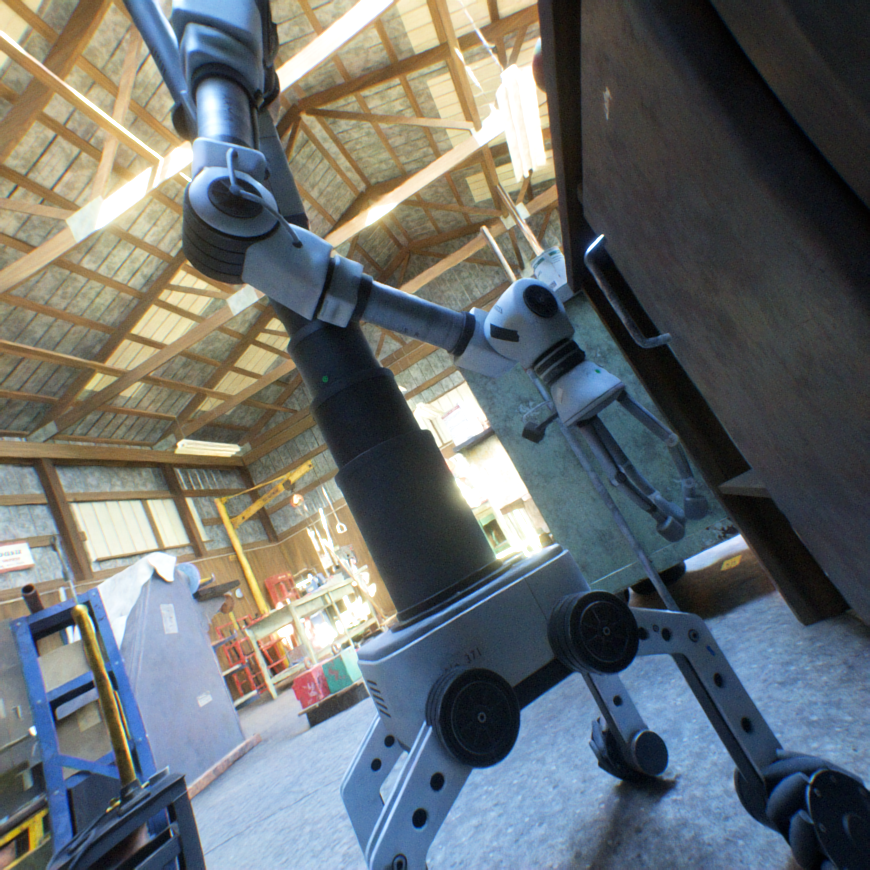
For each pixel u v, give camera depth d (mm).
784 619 1259
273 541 11743
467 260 11279
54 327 7163
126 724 2020
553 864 857
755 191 399
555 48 622
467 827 1092
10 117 5450
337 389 795
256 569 10656
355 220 6974
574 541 1563
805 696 943
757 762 658
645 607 1926
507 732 568
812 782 612
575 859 842
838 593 1166
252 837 1823
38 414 7930
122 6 5533
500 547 9780
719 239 488
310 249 637
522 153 4852
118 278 7319
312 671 3203
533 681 673
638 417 646
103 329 7649
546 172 10065
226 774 3258
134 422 9455
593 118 613
